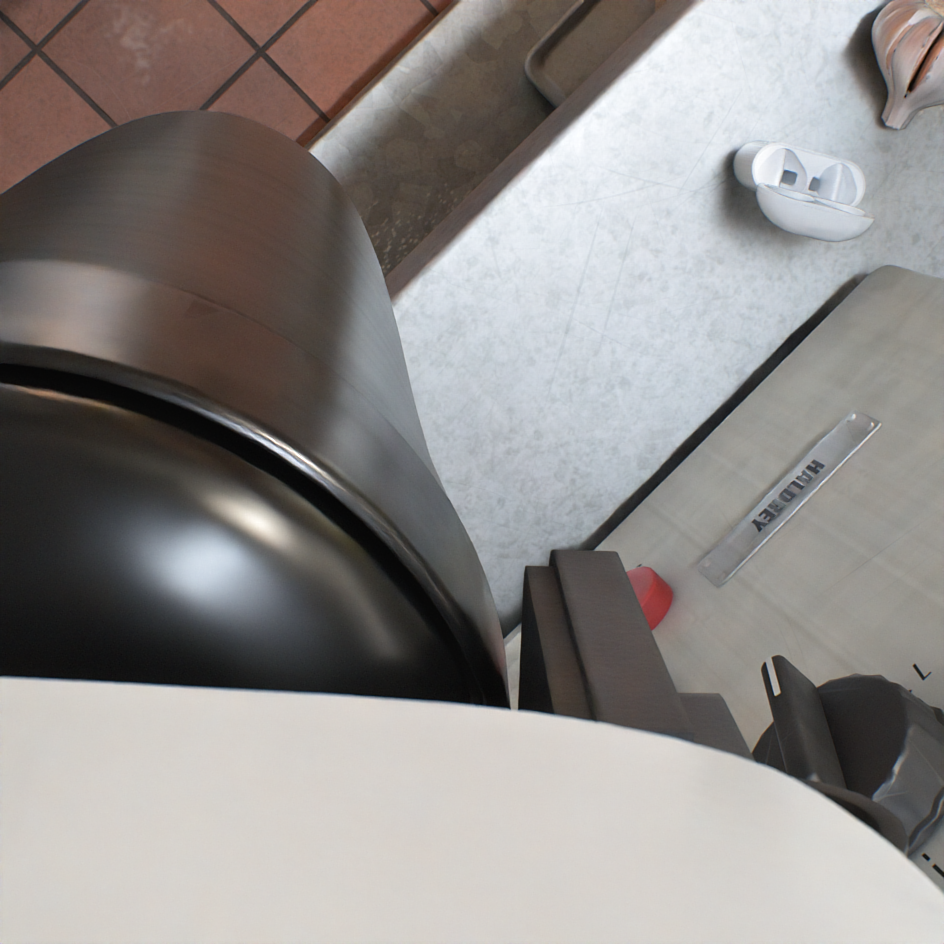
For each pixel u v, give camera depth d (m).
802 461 0.550
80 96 1.386
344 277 0.174
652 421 0.633
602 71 0.614
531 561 0.636
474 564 0.115
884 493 0.499
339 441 0.101
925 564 0.456
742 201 0.616
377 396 0.124
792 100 0.610
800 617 0.484
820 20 0.604
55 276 0.105
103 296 0.103
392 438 0.112
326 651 0.091
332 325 0.139
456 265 0.595
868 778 0.375
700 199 0.612
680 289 0.620
